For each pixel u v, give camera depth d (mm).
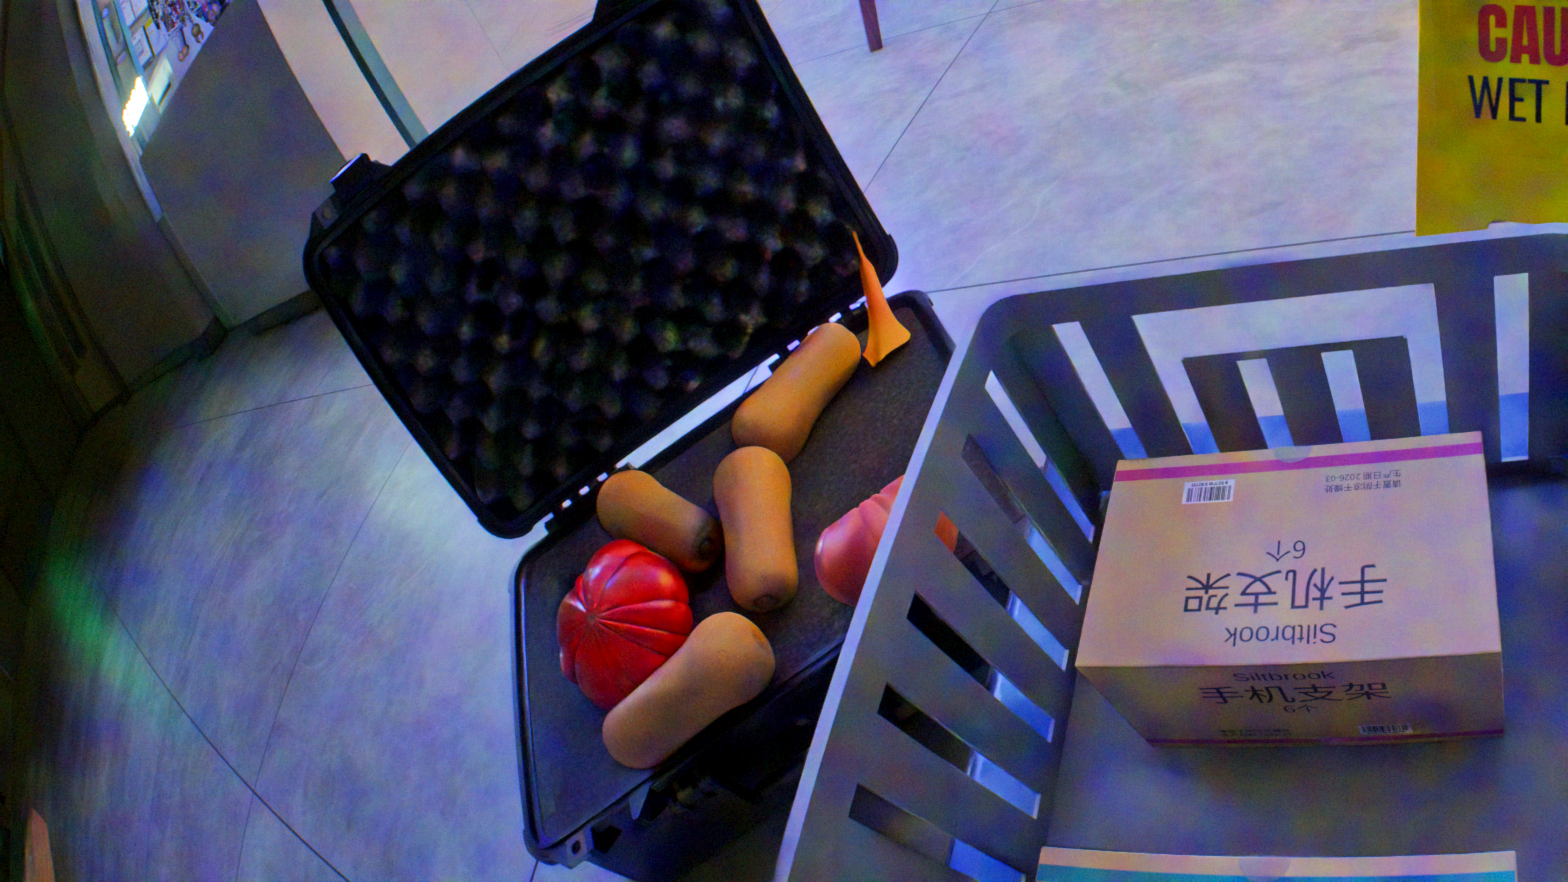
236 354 1666
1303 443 449
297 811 538
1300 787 367
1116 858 271
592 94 574
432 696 654
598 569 482
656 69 596
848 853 242
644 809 436
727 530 534
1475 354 401
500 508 609
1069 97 1228
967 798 313
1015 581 380
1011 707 417
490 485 589
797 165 680
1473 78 705
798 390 628
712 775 463
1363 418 512
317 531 895
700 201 653
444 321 543
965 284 959
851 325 731
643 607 475
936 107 1304
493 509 598
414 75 1394
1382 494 359
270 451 1125
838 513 589
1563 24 654
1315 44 1203
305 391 1254
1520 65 684
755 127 668
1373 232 893
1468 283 373
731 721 473
